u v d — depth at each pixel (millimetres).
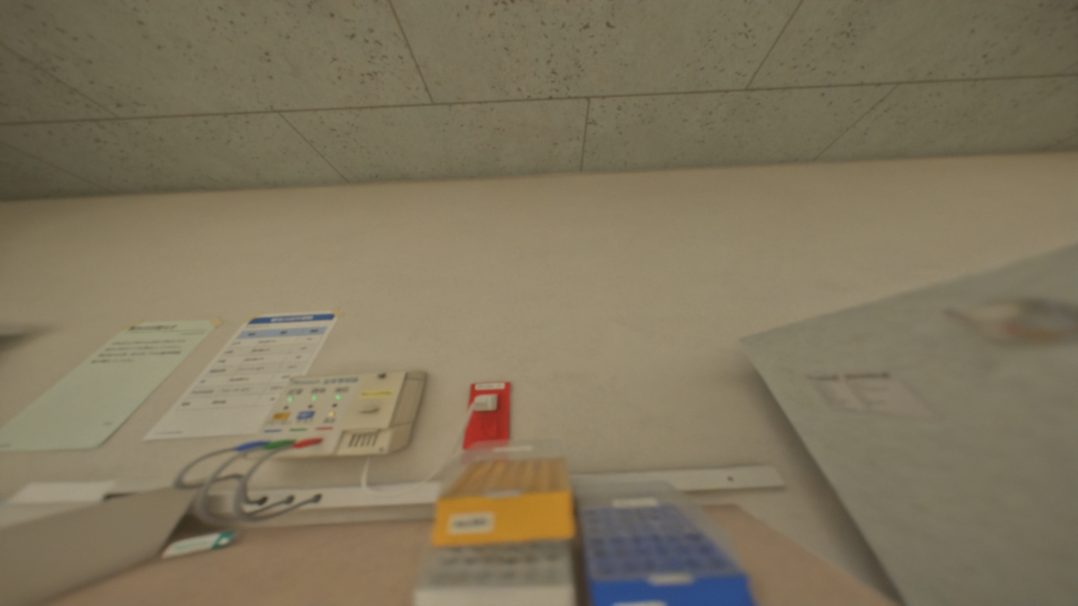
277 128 676
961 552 166
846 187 751
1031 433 138
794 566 188
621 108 667
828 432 242
